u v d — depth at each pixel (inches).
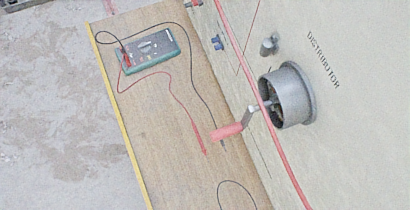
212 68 42.22
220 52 36.65
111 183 68.80
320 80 19.68
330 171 22.29
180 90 44.26
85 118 72.57
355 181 19.82
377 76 15.12
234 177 41.22
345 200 21.71
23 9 79.72
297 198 29.70
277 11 21.71
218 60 38.45
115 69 44.77
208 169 41.38
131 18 47.11
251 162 41.84
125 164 70.03
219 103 43.95
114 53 45.45
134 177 69.33
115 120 72.70
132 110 43.21
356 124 17.83
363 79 16.08
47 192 67.79
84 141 71.10
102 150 70.70
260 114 31.34
